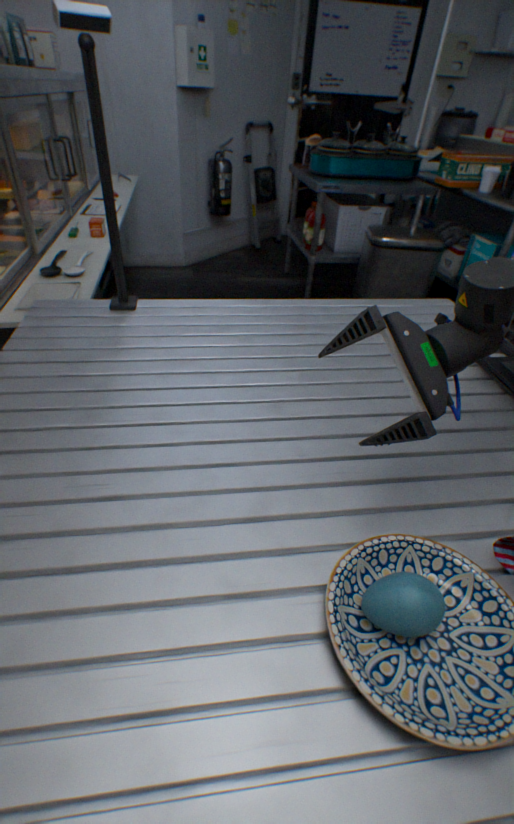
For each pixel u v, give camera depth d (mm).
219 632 414
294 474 590
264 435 653
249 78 3302
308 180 2580
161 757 335
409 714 343
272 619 427
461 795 326
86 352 822
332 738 351
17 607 423
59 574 466
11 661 384
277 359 839
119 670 383
